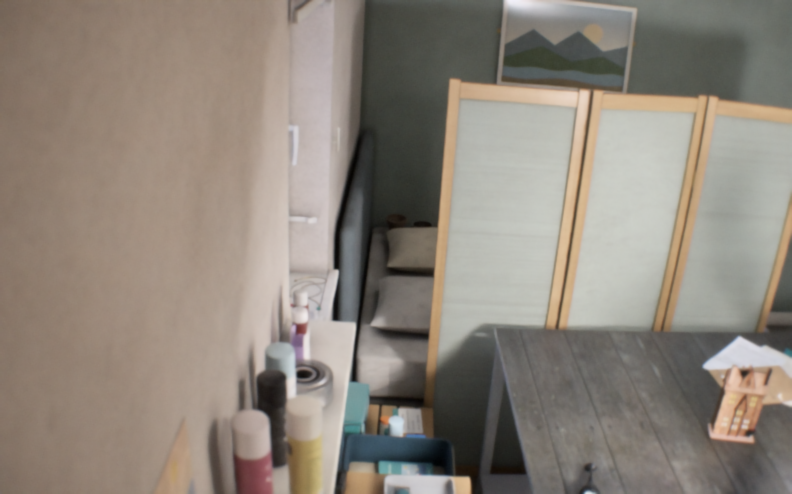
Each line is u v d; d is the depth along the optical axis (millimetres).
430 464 2482
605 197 2543
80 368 526
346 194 3317
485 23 3784
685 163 2565
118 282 604
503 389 2832
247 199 1139
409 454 2490
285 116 1456
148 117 653
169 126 719
